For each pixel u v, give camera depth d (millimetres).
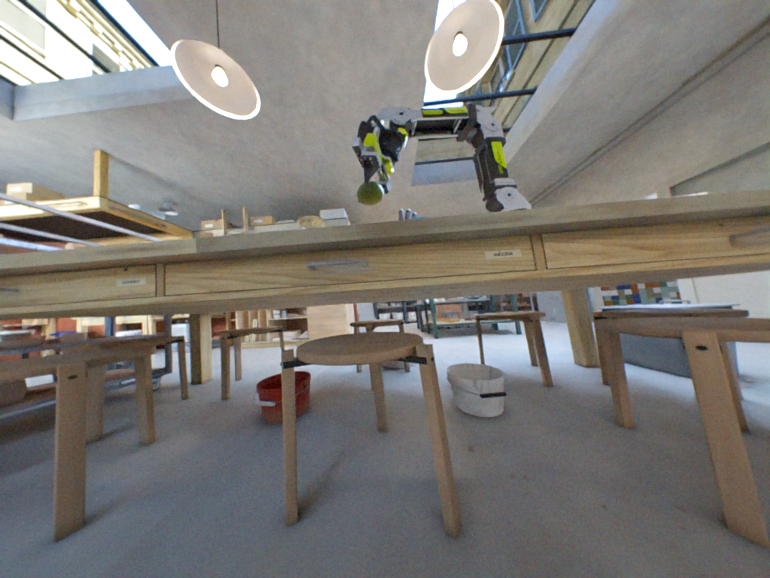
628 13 1379
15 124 1866
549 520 364
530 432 607
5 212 2195
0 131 1922
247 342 2523
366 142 425
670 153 2028
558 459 500
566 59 1832
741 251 356
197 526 393
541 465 485
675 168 2006
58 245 933
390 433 645
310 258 403
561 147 2580
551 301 3302
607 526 349
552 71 1983
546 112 2104
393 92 1793
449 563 313
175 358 2166
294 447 401
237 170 2628
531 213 339
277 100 1799
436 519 378
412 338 473
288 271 403
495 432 618
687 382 869
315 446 605
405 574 303
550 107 2051
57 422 400
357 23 1347
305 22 1327
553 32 1734
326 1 1243
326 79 1660
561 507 386
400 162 2667
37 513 442
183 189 2942
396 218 4346
